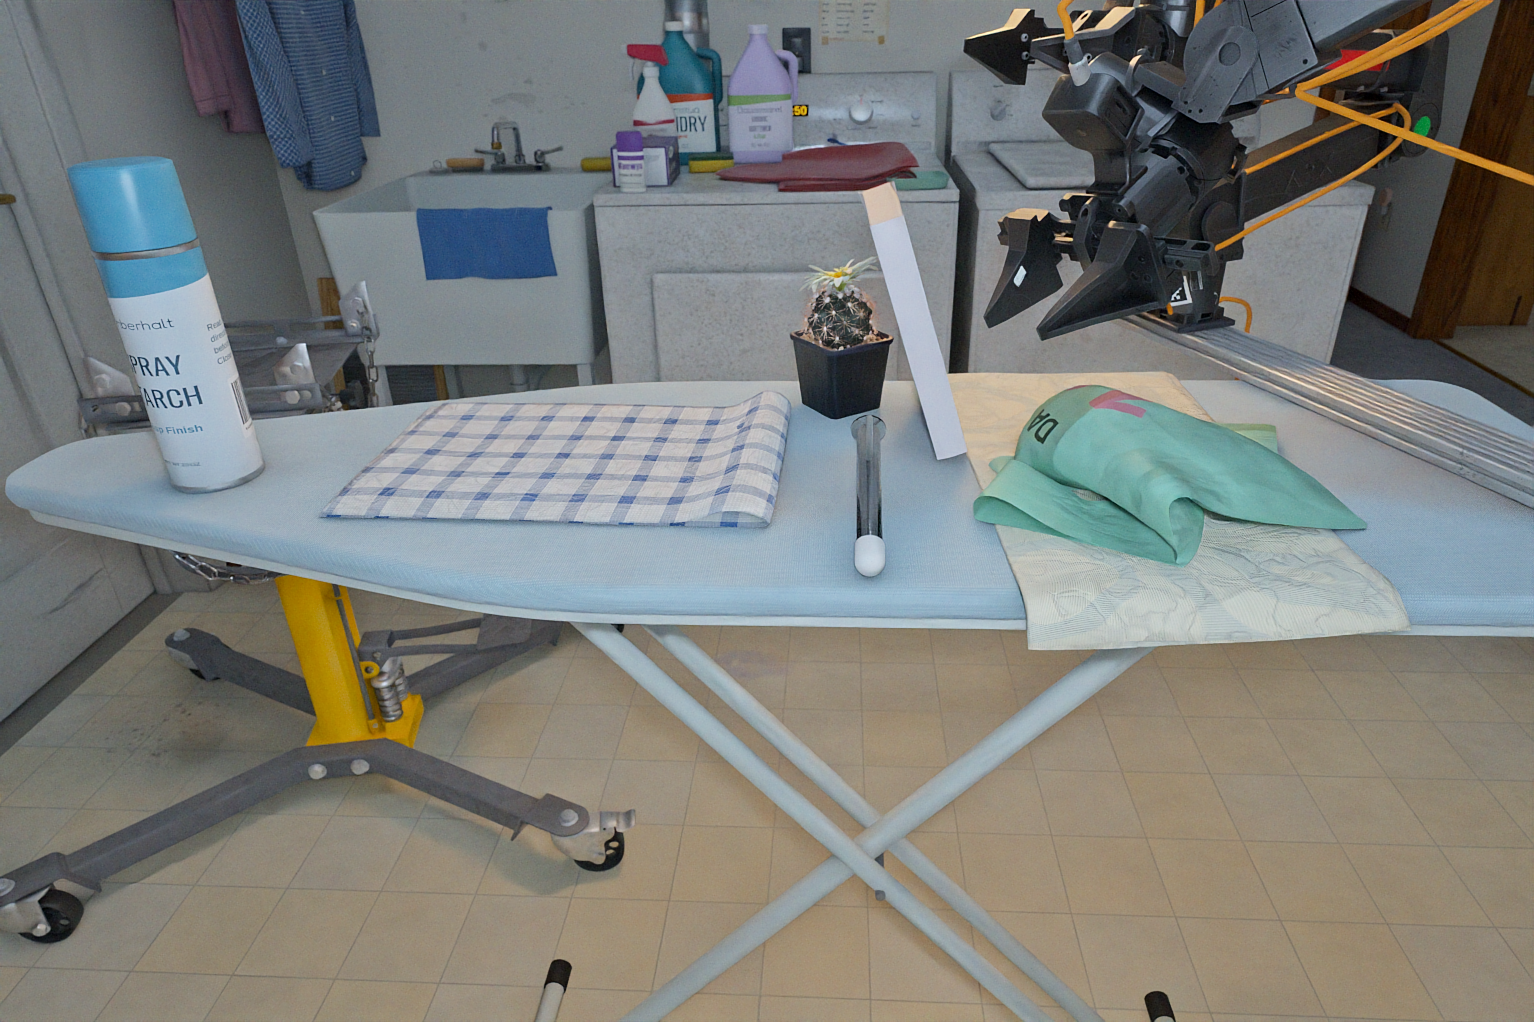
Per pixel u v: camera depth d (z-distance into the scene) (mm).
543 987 1343
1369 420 766
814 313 800
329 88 2201
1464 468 697
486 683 1957
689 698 824
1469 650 1979
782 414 800
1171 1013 1256
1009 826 1585
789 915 970
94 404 1244
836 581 595
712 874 1511
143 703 1926
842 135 2194
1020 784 1670
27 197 1883
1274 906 1434
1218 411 824
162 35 2128
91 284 1958
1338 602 559
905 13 2305
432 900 1479
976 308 1821
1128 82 642
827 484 716
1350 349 3670
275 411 1287
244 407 735
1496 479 679
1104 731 1786
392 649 1634
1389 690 1872
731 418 810
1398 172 3895
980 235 1760
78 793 1704
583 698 1907
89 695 1953
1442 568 592
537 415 831
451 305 2075
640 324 1901
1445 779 1657
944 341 1881
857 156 2001
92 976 1375
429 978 1359
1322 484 697
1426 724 1782
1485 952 1357
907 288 678
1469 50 3459
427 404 883
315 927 1440
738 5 2318
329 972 1372
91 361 1223
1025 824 1588
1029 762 1717
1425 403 776
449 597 621
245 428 735
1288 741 1750
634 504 682
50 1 1826
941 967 1356
